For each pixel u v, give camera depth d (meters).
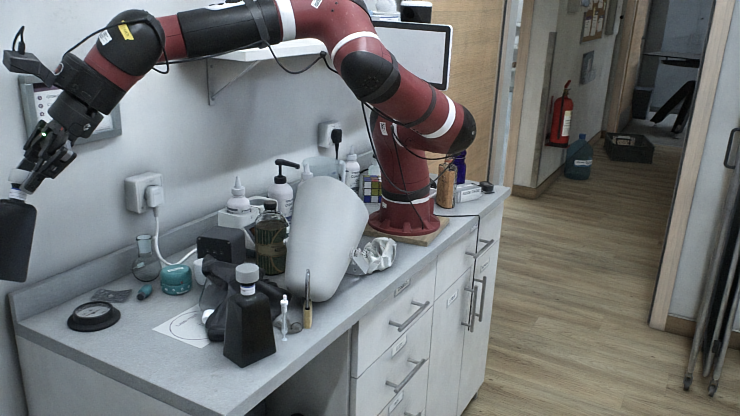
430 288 1.775
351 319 1.332
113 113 1.372
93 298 1.347
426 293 1.755
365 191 2.015
